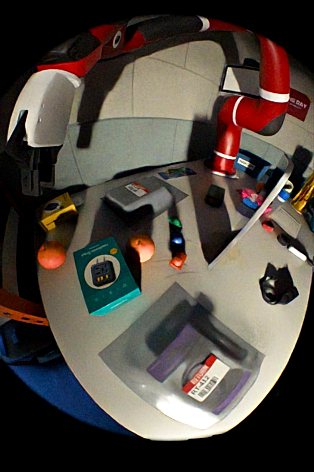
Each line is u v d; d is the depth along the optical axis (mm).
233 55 294
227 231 362
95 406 311
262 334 182
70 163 329
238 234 163
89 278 176
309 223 466
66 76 68
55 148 144
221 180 594
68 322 165
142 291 227
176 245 293
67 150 297
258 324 197
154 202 373
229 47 244
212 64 321
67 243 269
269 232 385
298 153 578
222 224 379
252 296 238
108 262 199
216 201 419
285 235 364
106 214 348
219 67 345
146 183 400
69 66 59
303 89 279
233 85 370
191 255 294
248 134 790
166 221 358
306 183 458
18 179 229
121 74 229
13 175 210
